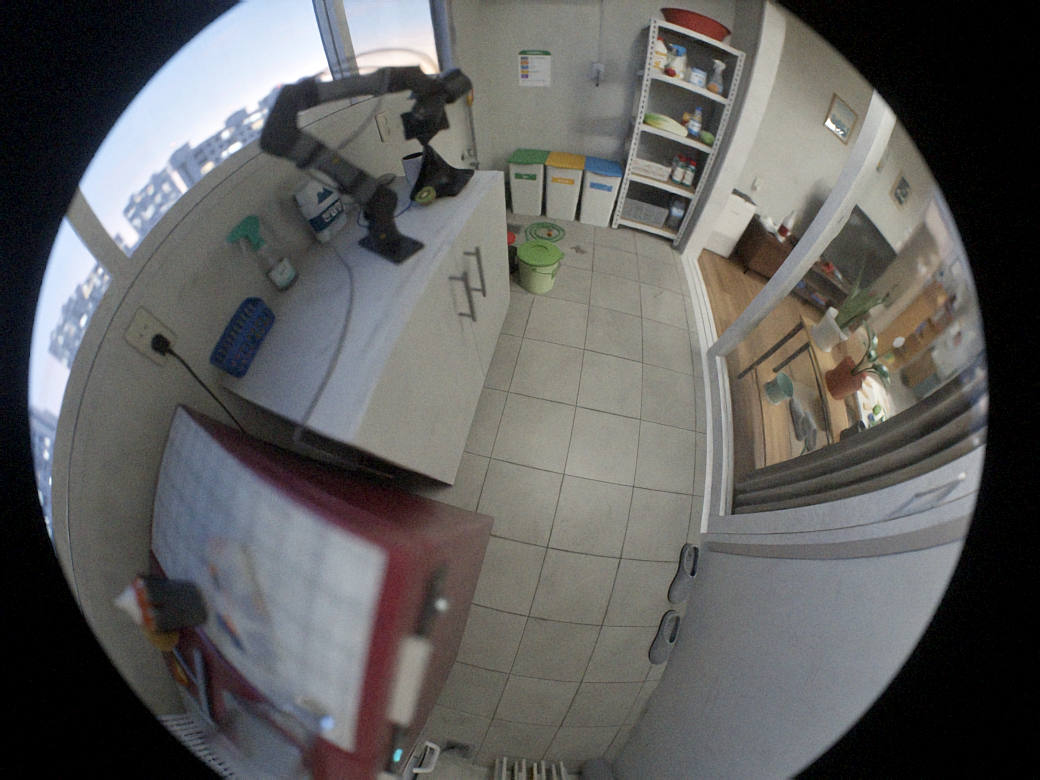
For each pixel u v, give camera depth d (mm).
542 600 848
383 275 490
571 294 1416
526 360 1257
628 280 1461
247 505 200
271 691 98
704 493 966
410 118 366
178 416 250
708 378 1177
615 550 911
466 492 1032
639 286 1441
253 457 265
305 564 180
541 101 1118
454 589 421
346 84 177
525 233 1655
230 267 361
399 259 489
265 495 206
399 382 465
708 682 395
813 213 904
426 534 284
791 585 346
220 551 152
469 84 299
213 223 267
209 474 212
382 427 435
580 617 807
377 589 176
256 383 405
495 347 1291
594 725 543
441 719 585
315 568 179
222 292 362
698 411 1119
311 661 134
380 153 667
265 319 437
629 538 925
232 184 260
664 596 806
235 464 219
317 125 373
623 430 1105
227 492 204
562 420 1136
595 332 1309
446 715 599
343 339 429
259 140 157
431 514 495
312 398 385
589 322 1335
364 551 189
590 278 1467
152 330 199
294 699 102
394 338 424
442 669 452
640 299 1398
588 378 1209
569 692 651
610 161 1387
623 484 1015
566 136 1346
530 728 562
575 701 625
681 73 536
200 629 113
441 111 327
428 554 232
